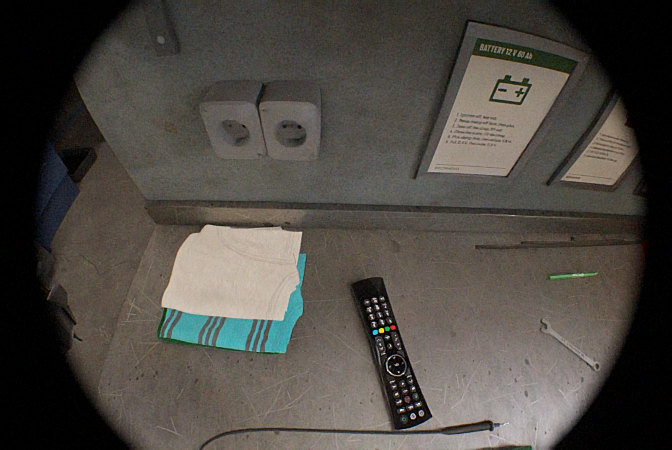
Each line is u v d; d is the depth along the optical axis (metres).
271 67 0.311
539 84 0.315
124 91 0.321
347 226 0.543
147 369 0.373
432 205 0.522
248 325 0.409
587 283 0.496
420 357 0.410
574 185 0.460
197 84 0.323
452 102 0.339
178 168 0.438
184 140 0.392
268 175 0.455
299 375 0.387
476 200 0.510
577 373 0.391
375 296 0.442
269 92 0.303
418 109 0.358
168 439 0.319
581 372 0.391
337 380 0.386
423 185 0.477
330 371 0.393
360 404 0.367
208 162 0.429
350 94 0.341
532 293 0.481
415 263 0.510
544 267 0.516
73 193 1.649
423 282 0.487
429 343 0.423
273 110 0.297
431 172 0.444
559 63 0.289
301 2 0.255
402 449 0.334
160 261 0.484
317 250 0.517
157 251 0.497
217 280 0.443
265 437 0.335
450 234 0.555
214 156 0.420
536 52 0.283
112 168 1.865
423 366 0.402
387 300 0.444
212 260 0.465
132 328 0.407
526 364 0.404
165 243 0.508
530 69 0.301
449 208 0.518
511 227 0.550
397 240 0.540
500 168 0.437
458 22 0.268
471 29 0.265
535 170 0.444
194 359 0.389
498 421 0.354
